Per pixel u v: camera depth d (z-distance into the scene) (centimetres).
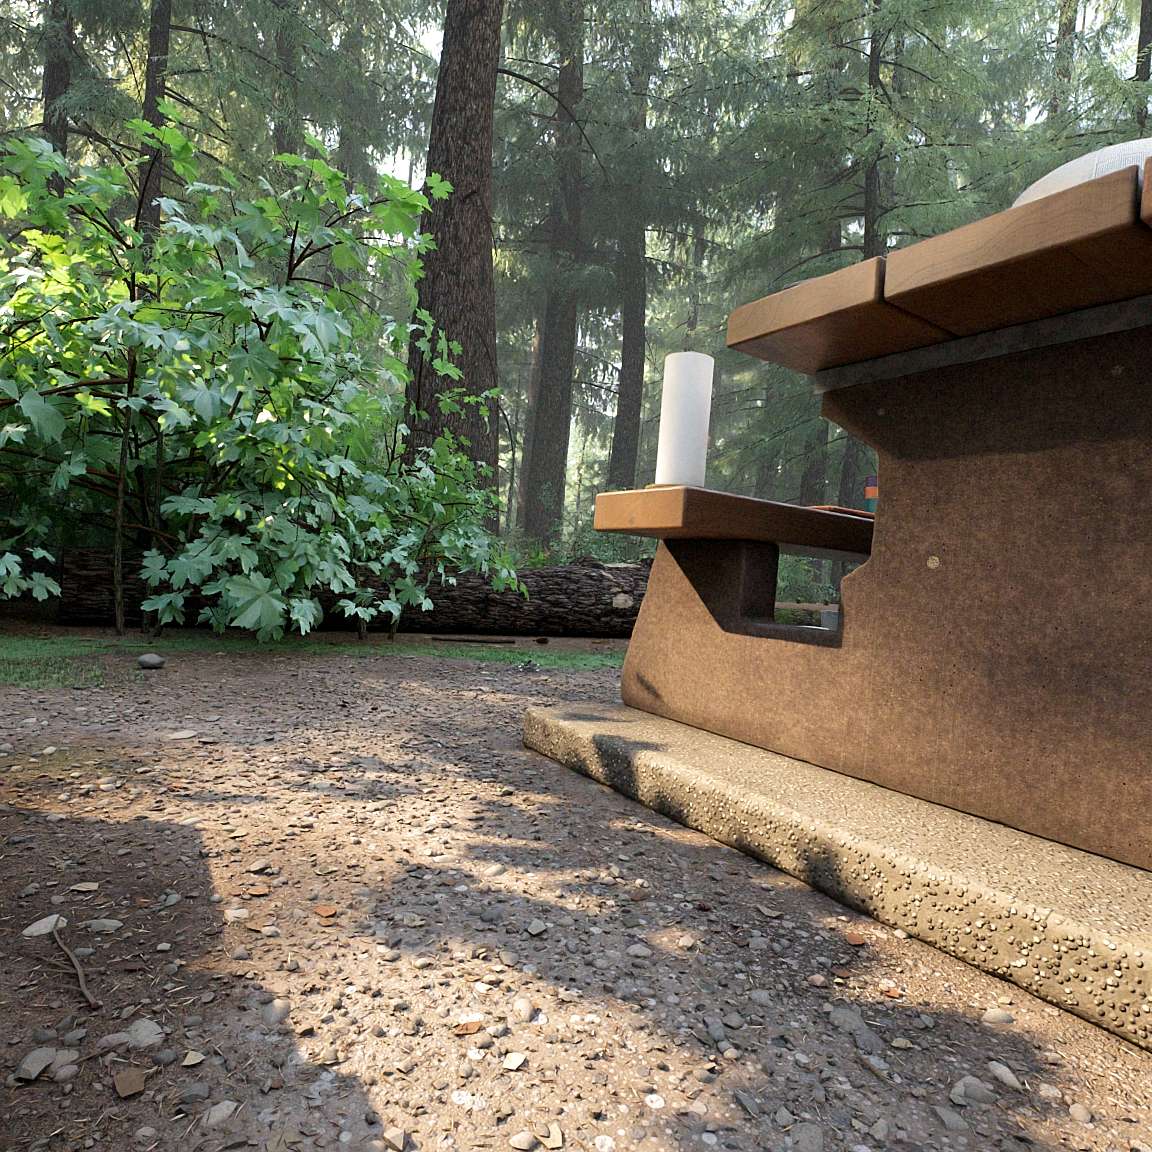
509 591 439.4
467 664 300.0
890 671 119.5
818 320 112.3
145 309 263.7
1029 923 75.4
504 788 130.7
